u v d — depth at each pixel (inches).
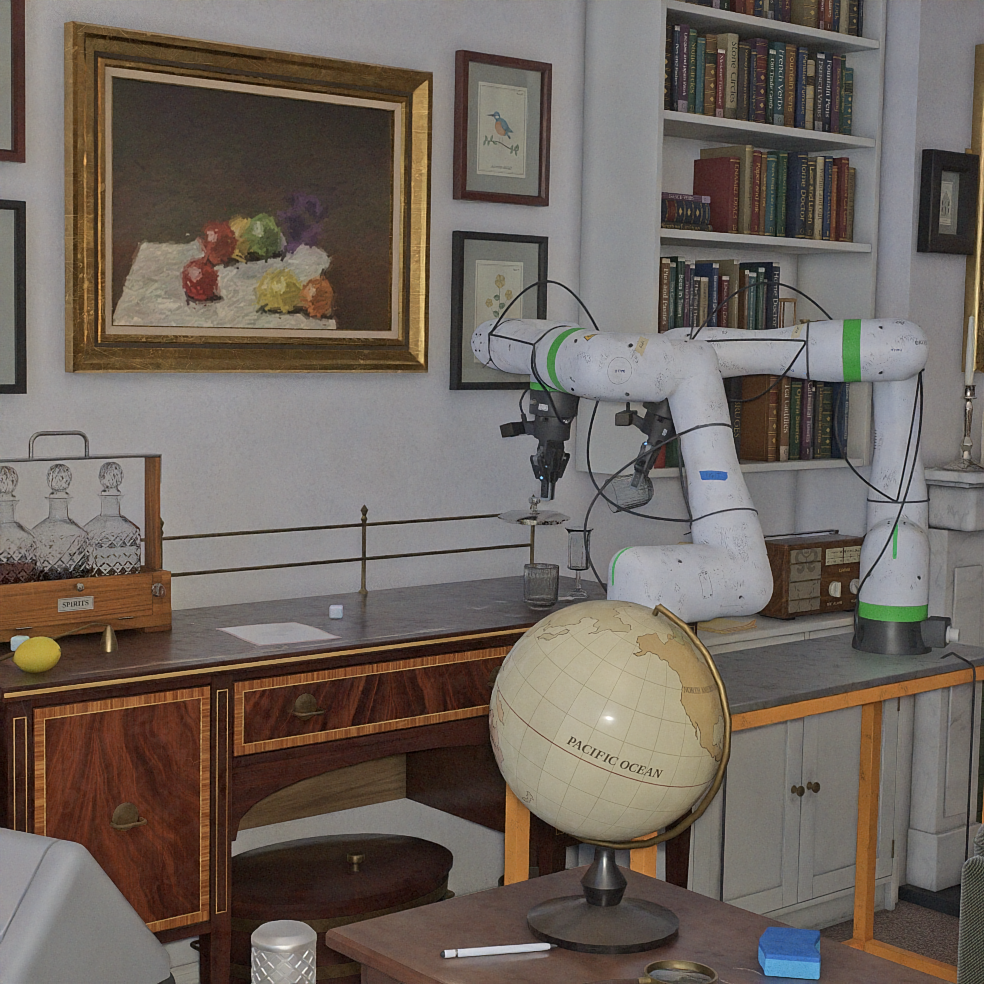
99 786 112.74
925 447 179.91
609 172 161.46
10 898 83.46
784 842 167.13
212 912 119.13
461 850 161.53
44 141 129.30
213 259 138.63
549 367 124.49
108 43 130.18
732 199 166.69
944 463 182.28
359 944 83.75
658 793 81.00
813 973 80.07
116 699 113.00
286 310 143.49
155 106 134.20
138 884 115.20
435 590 151.24
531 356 126.83
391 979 83.32
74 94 128.57
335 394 148.15
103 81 130.42
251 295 141.19
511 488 161.89
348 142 146.08
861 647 134.97
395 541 153.60
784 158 170.38
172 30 135.38
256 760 120.50
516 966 81.15
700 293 165.58
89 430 133.58
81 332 130.30
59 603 122.42
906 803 182.83
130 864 114.69
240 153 139.42
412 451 154.01
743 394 174.68
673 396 123.62
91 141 130.13
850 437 180.99
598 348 120.07
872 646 134.16
